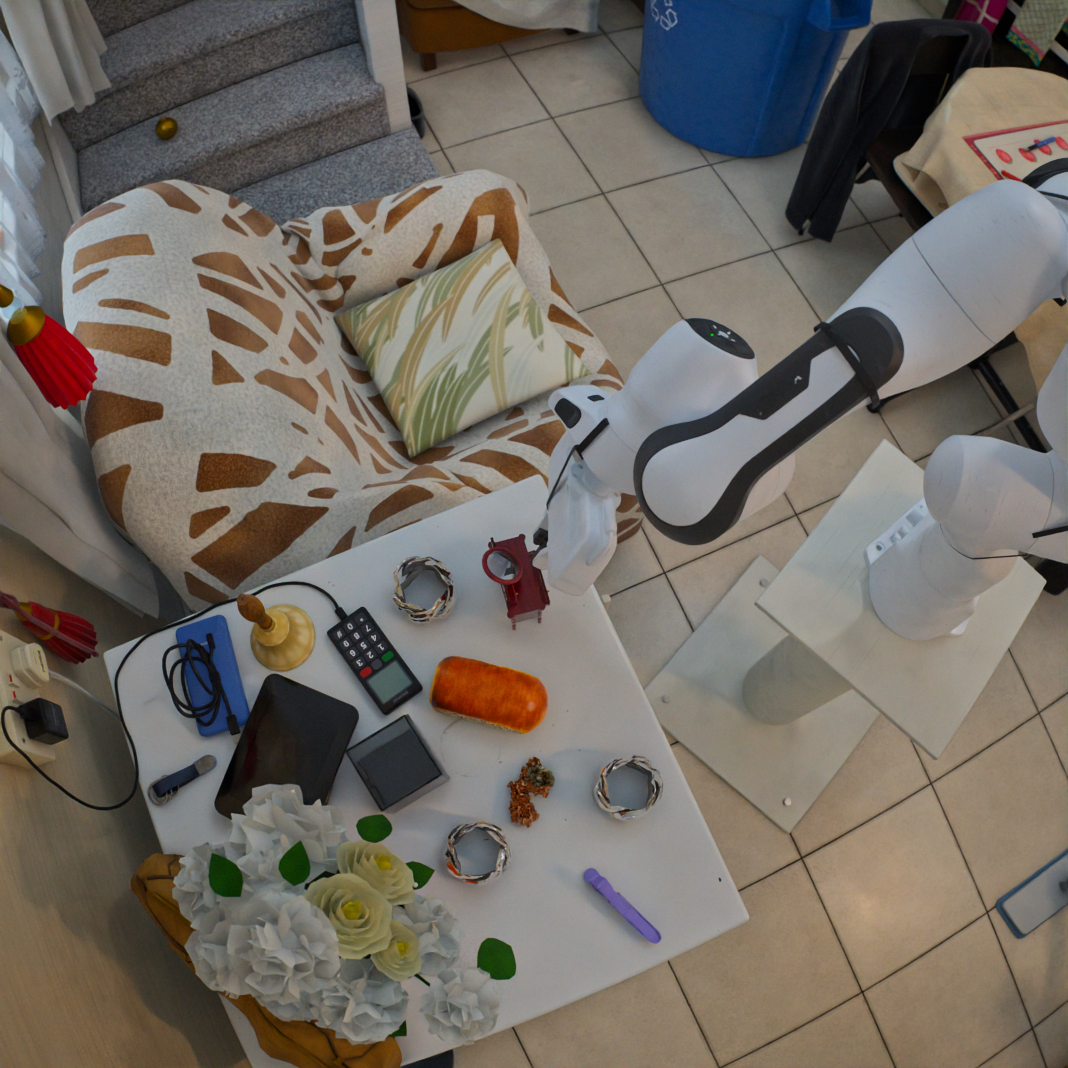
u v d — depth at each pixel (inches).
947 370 24.80
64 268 44.68
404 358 62.10
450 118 96.75
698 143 94.68
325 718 37.79
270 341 49.57
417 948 28.00
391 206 62.72
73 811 35.86
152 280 43.33
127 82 71.80
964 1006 63.97
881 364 23.75
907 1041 63.06
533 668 39.90
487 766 38.33
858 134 73.63
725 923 35.98
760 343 86.21
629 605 76.65
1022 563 46.38
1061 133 59.40
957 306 23.09
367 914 26.80
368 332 63.20
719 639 75.16
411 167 84.27
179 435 41.30
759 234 91.26
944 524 33.65
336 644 39.51
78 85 60.51
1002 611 45.36
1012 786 71.05
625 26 104.11
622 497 59.01
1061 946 65.46
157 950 37.46
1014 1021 63.13
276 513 44.74
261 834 29.07
